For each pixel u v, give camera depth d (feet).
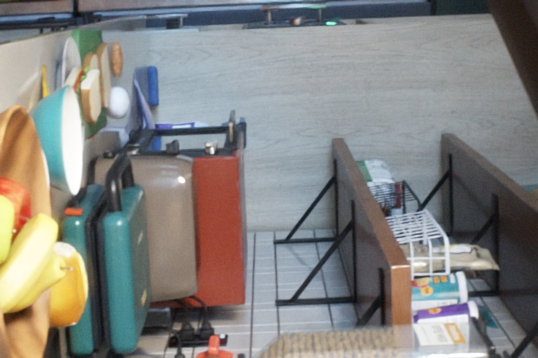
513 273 7.828
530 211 7.231
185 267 6.971
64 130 5.418
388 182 9.771
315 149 10.943
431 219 7.219
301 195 11.009
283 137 10.926
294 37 10.785
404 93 10.863
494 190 8.389
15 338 3.970
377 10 12.648
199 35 10.783
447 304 6.295
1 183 3.852
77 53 6.402
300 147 10.940
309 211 10.500
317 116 10.896
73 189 5.289
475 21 10.761
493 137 10.924
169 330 6.947
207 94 10.866
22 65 5.251
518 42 0.165
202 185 7.647
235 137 8.423
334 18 12.662
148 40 10.790
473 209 9.309
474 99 10.871
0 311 3.399
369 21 11.604
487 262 6.799
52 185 5.145
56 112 5.014
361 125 10.908
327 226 11.054
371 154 10.950
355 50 10.803
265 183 10.992
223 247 7.717
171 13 12.663
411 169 10.971
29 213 3.952
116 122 8.427
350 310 8.243
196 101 10.876
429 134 10.921
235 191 7.654
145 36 10.699
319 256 9.964
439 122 10.903
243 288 7.769
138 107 9.809
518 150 10.943
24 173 4.119
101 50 7.284
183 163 6.987
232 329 7.911
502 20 0.173
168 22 11.114
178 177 6.931
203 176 7.637
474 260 6.787
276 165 10.966
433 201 11.017
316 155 10.951
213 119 10.901
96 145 7.409
